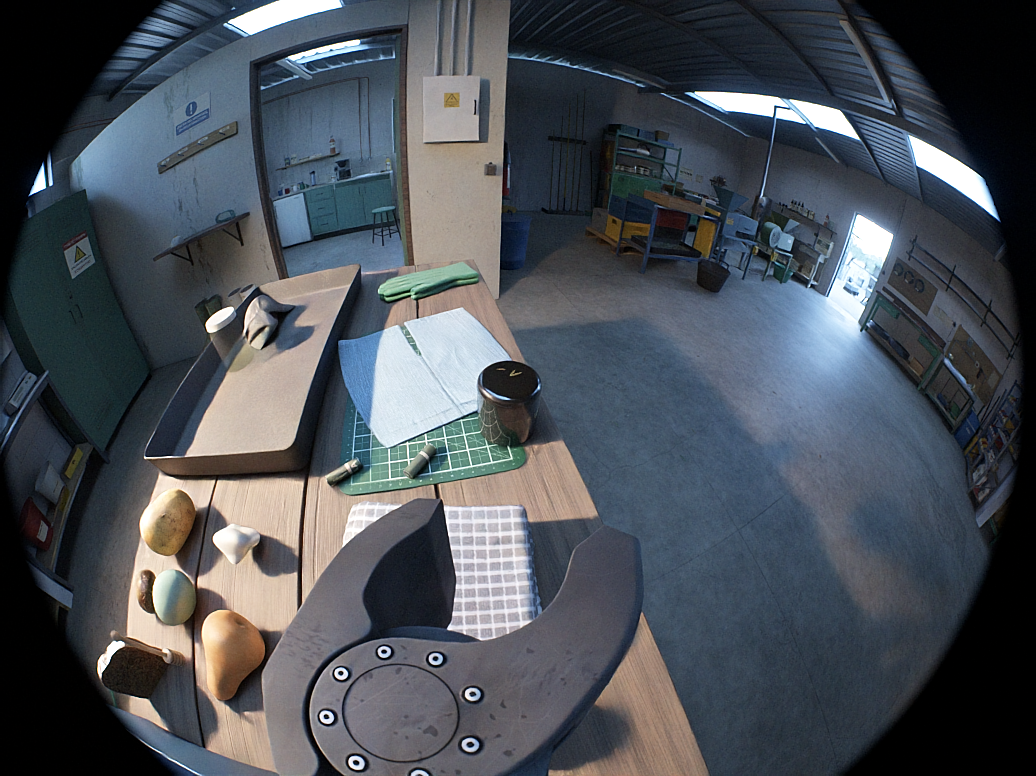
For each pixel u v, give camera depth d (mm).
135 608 113
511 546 243
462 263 795
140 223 916
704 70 2222
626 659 205
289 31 647
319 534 287
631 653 209
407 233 1869
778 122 2791
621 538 103
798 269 4423
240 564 232
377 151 3840
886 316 2755
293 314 646
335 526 298
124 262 979
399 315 639
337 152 3620
